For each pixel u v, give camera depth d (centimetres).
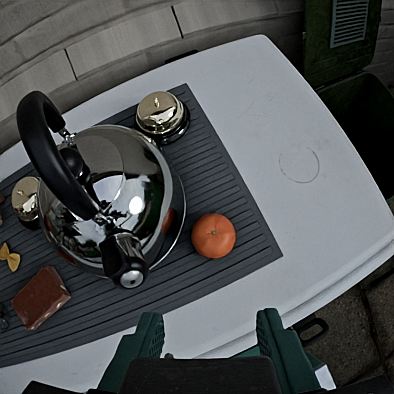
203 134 41.0
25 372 32.3
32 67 46.4
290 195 38.1
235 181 38.8
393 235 35.6
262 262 35.5
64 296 33.9
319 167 39.0
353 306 83.2
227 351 35.2
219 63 45.6
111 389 8.2
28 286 34.0
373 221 36.1
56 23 40.4
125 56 51.2
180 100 42.4
